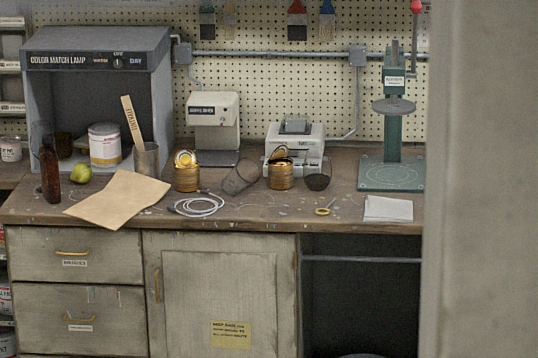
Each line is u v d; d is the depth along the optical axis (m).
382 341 4.478
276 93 4.179
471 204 0.471
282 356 3.824
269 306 3.757
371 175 3.937
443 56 0.482
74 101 4.227
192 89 4.201
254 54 4.112
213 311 3.783
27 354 3.924
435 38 0.566
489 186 0.467
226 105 3.976
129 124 3.862
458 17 0.444
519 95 0.452
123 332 3.847
